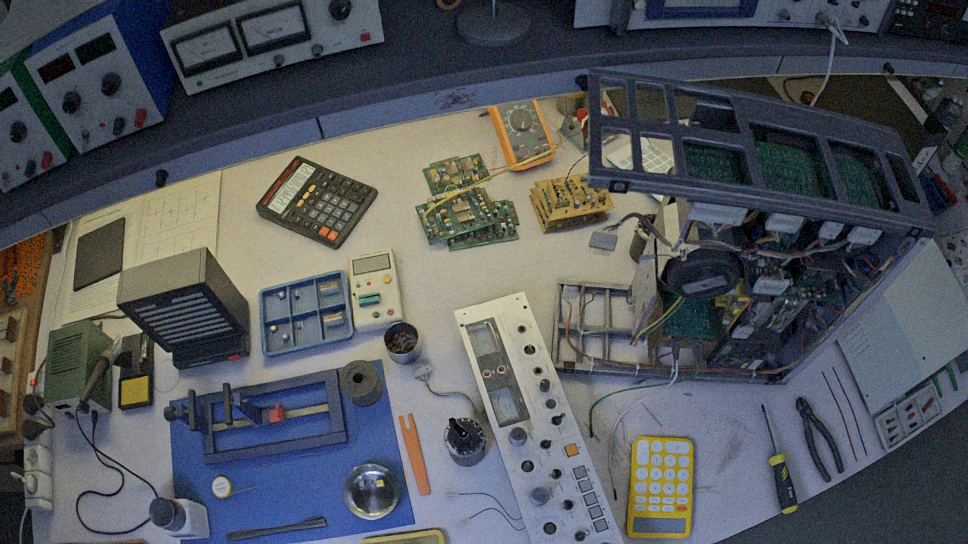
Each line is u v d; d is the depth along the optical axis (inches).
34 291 37.34
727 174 20.44
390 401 33.41
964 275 37.64
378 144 44.20
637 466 30.77
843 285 25.23
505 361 32.11
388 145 44.11
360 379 33.19
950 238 39.75
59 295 37.14
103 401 31.27
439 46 23.18
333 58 23.00
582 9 22.20
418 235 39.57
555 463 28.69
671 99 21.41
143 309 28.85
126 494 29.29
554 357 34.29
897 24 25.00
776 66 25.73
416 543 28.86
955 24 25.14
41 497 26.86
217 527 28.71
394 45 23.32
